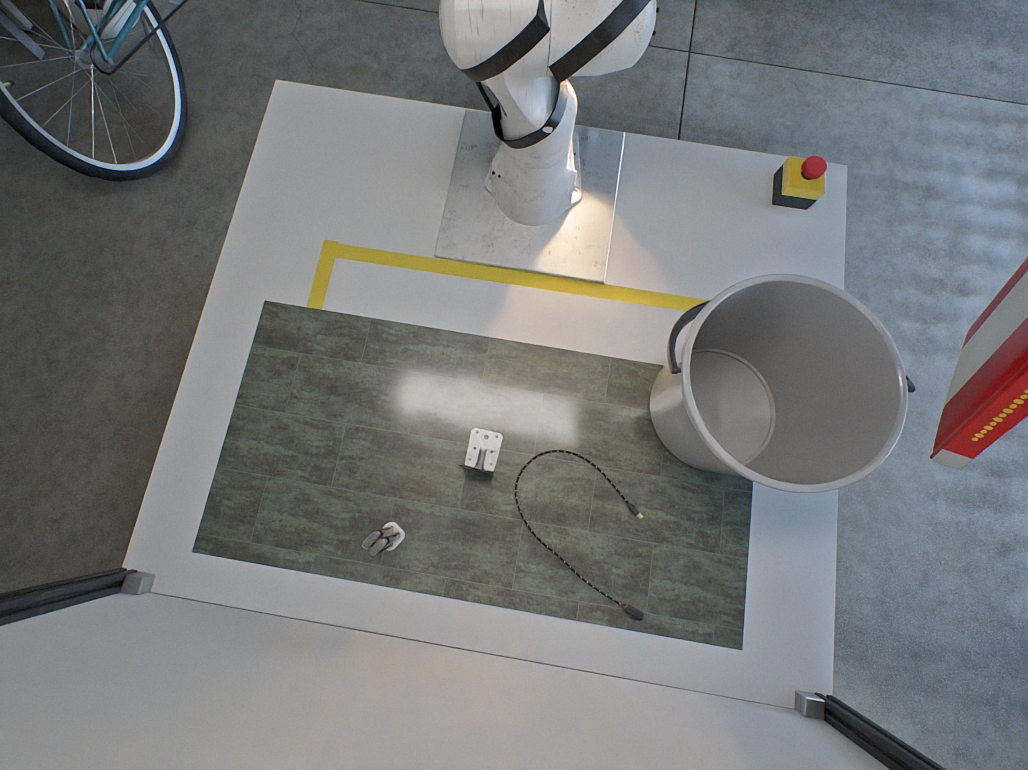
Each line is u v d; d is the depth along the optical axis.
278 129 0.921
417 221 0.884
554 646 0.739
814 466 0.633
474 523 0.775
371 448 0.798
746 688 0.729
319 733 0.453
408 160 0.910
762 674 0.733
